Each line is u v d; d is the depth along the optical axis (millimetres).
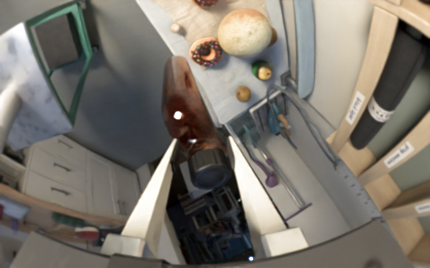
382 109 281
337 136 499
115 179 1703
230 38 412
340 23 357
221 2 427
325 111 721
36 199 705
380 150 427
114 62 1216
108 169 1698
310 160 1278
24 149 895
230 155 124
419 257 146
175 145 133
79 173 1265
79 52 816
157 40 1255
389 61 207
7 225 600
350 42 366
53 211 803
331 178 1020
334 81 545
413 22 99
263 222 60
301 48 486
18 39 237
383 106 273
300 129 1154
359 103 322
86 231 1045
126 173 1961
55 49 689
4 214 580
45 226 890
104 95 1363
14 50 245
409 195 272
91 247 1328
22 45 255
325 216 1154
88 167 1418
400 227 288
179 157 2463
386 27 153
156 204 74
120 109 1535
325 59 524
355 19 298
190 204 3174
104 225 1192
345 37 373
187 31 456
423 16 82
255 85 729
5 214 586
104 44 1082
